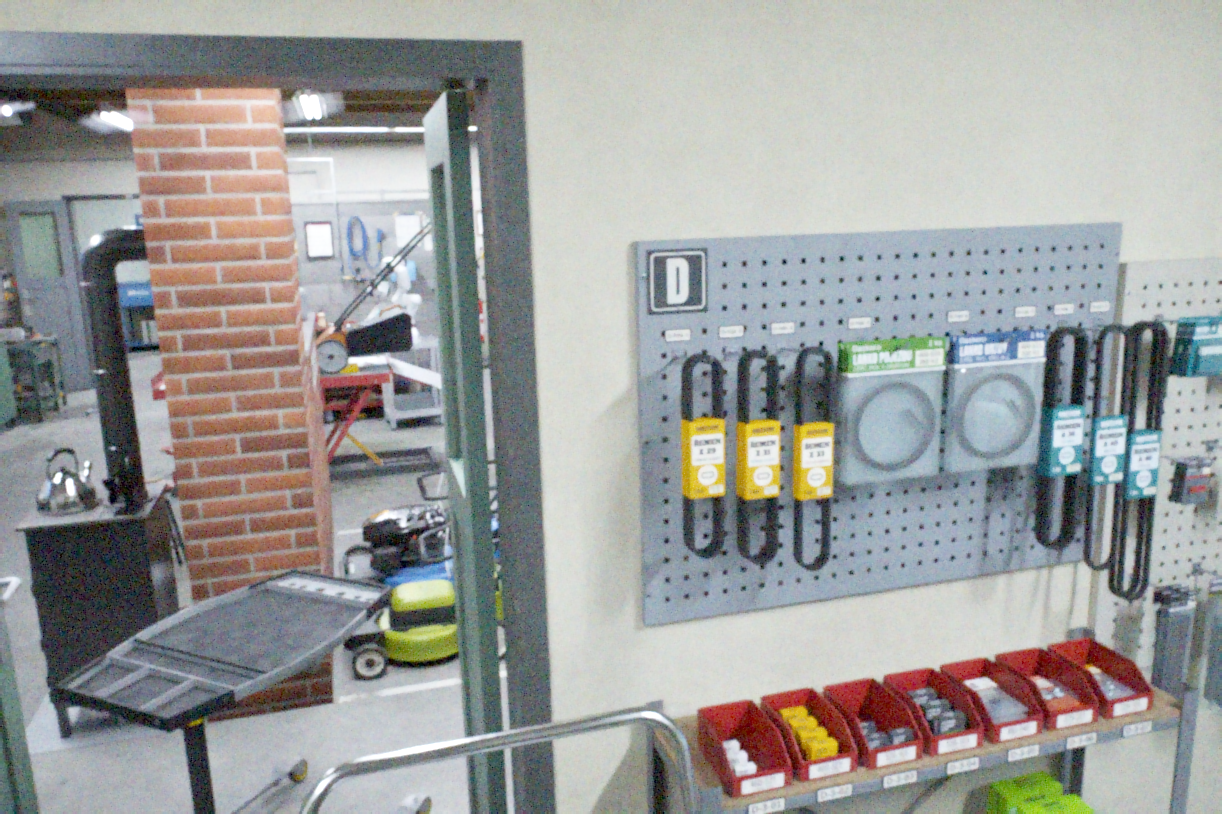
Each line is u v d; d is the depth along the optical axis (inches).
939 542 73.98
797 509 64.41
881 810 78.81
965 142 68.66
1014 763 81.81
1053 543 71.16
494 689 76.64
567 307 62.99
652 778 69.97
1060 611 79.85
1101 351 67.83
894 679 70.39
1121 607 80.48
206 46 53.89
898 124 66.93
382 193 344.81
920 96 66.97
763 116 64.09
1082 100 70.64
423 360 355.01
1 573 198.41
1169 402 77.50
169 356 126.34
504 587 70.50
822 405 68.74
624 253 63.33
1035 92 69.42
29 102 316.80
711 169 63.83
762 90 63.71
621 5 60.07
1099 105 71.13
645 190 62.87
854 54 65.00
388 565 174.38
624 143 61.87
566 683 68.48
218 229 124.92
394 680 148.48
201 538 132.19
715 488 61.64
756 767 64.06
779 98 64.15
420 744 130.51
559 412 64.28
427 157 86.09
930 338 64.24
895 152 67.30
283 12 54.91
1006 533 75.59
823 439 63.17
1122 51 70.75
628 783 71.58
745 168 64.47
